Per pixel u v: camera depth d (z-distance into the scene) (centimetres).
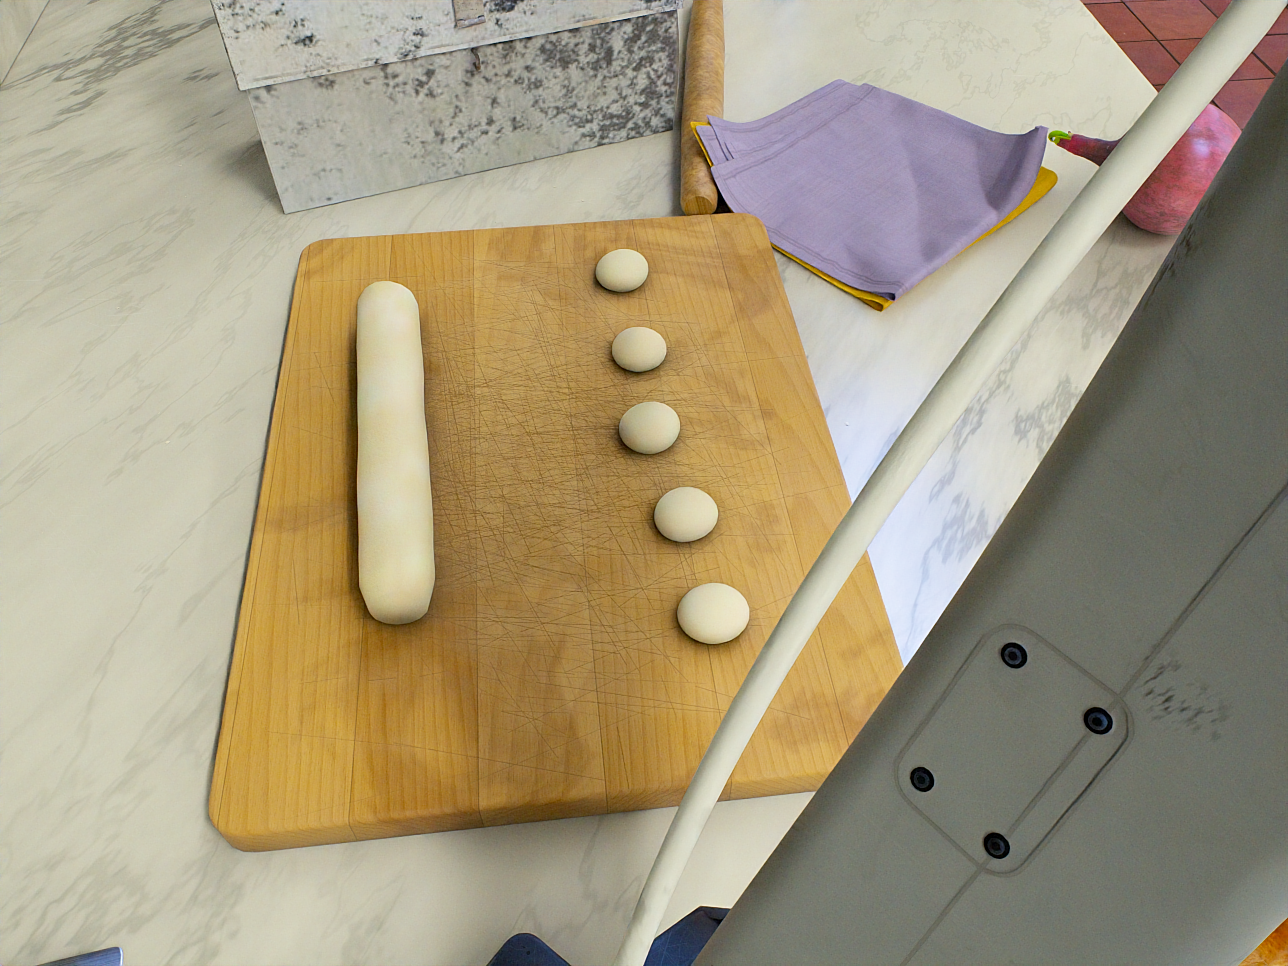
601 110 64.4
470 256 55.9
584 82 62.5
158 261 58.3
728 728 14.8
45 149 65.7
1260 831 13.1
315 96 56.8
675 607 41.3
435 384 49.5
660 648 40.0
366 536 40.3
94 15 77.6
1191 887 13.7
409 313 49.3
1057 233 11.4
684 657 39.8
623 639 40.3
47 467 48.3
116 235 59.9
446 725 37.9
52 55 73.6
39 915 35.1
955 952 15.6
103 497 47.1
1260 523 12.4
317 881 35.9
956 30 76.8
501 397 48.9
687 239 57.0
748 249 56.5
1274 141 11.3
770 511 44.5
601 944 34.6
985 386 52.2
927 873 15.9
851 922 16.6
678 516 42.6
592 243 56.7
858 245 58.3
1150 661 13.6
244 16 52.5
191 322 55.0
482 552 43.0
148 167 64.5
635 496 45.0
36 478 47.8
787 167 63.3
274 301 56.1
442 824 36.4
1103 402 13.5
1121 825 14.2
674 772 36.7
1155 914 14.0
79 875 36.0
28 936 34.7
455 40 57.4
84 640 42.2
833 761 37.0
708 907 23.1
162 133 67.0
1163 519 13.2
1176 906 13.8
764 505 44.7
